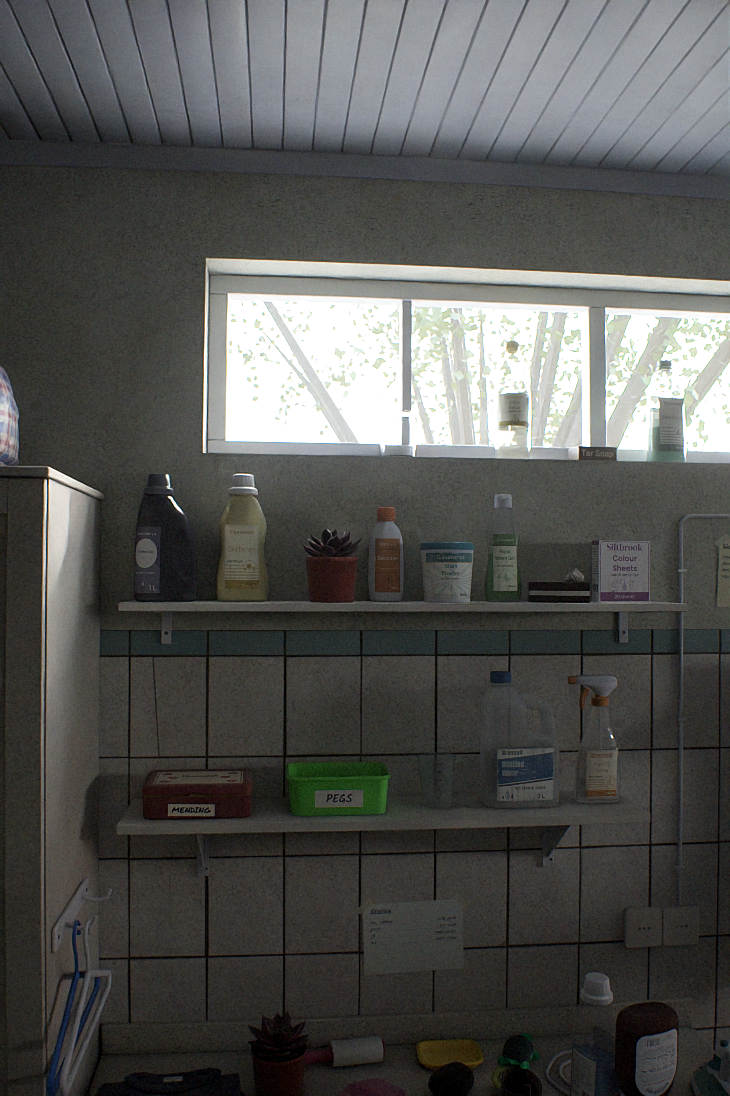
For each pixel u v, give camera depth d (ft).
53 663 4.635
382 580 5.839
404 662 6.094
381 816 5.484
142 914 5.881
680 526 6.282
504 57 4.868
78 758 5.239
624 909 6.198
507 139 5.813
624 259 6.322
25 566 4.432
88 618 5.522
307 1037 5.902
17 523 4.434
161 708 5.927
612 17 4.481
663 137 5.742
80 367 5.936
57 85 5.148
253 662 5.994
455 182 6.208
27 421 5.892
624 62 4.888
